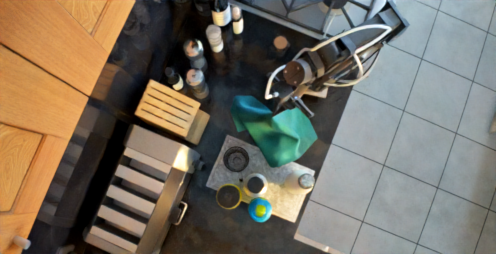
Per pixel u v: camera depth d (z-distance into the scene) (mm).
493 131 2287
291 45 1453
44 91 769
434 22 2417
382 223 2272
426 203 2285
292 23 1471
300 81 1035
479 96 2361
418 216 2276
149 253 1205
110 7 889
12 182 792
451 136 2331
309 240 1987
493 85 2369
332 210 2280
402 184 2298
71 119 923
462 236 2261
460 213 2277
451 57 2389
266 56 1447
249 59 1446
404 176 2303
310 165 1401
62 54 779
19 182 819
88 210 1261
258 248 1367
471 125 2340
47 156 880
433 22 2416
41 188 907
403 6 2427
